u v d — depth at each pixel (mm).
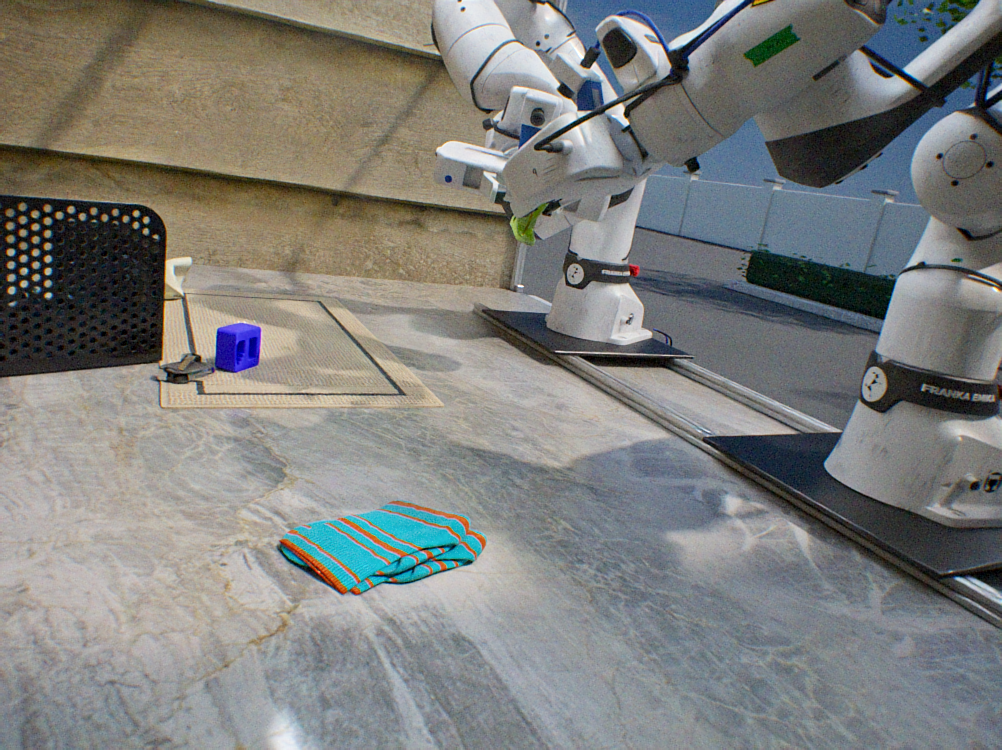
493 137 852
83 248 756
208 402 752
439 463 700
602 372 1074
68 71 1303
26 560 451
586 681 424
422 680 403
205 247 1495
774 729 410
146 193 1417
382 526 546
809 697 442
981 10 528
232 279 1406
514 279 1822
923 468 695
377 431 755
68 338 770
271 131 1483
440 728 371
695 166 575
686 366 1219
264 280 1447
